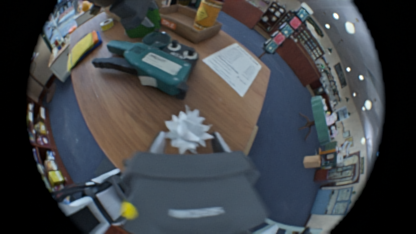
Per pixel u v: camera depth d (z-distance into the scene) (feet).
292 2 6.100
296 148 4.675
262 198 2.788
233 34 6.910
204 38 0.932
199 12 0.766
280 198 2.957
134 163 0.172
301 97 7.816
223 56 0.924
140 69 0.469
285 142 4.425
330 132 3.075
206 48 0.896
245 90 0.840
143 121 0.497
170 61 0.529
